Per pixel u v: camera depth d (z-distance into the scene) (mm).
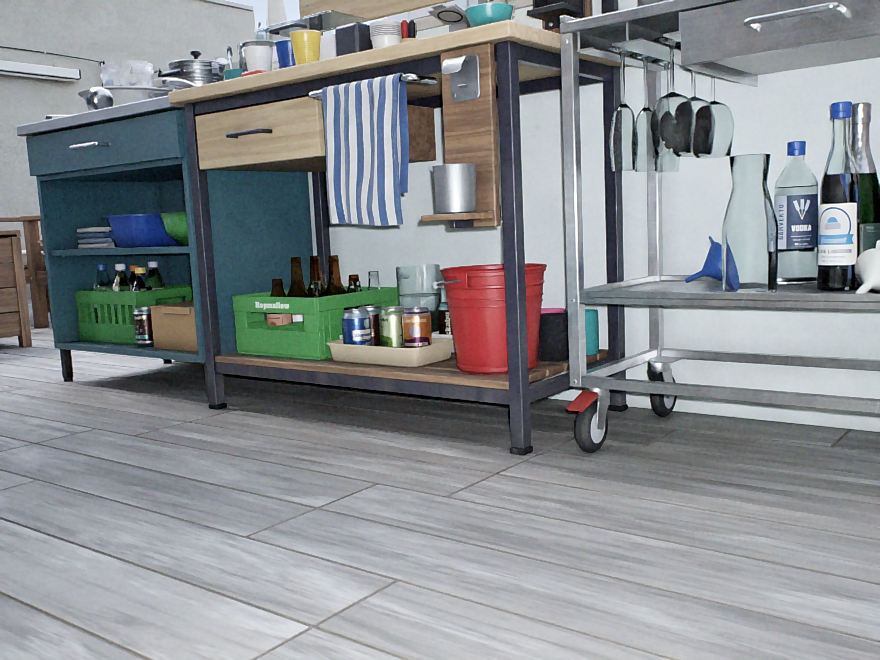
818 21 1320
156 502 1488
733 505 1335
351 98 1717
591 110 2003
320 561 1188
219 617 1032
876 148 1657
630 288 1765
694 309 1913
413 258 2384
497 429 1883
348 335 1993
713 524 1259
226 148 2088
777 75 1747
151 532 1338
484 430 1879
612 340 1984
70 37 7018
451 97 1636
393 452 1734
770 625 951
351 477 1576
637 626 961
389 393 2340
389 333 2012
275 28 2152
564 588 1066
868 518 1257
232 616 1033
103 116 2374
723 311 1874
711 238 1762
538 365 1844
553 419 1952
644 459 1603
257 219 2439
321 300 2048
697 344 1919
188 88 2094
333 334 2087
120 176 2645
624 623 969
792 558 1126
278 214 2499
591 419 1632
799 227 1639
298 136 1934
